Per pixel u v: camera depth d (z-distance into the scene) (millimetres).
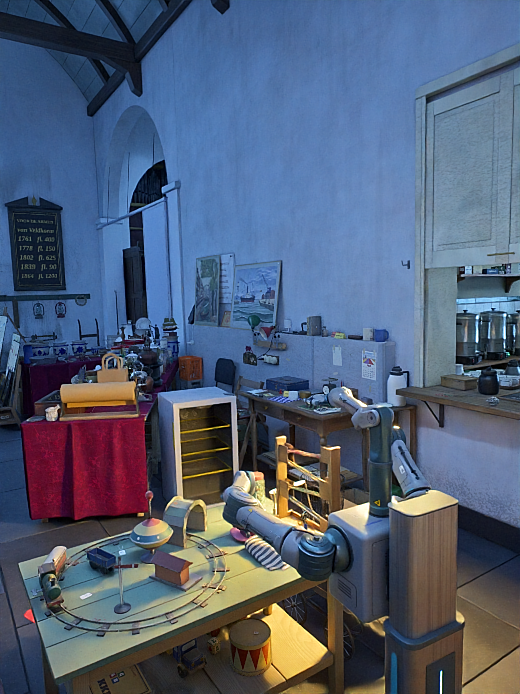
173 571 1722
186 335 6864
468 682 2071
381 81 3636
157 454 4844
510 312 5136
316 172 4319
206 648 1997
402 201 3569
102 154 9331
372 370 3791
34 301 9358
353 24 3817
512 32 2819
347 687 2056
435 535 1215
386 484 1361
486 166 2979
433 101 3245
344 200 4060
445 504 1233
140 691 1718
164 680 1838
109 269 9761
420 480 1557
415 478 1563
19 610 2624
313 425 3611
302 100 4394
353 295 4066
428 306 3456
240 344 5418
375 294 3863
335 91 4041
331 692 1985
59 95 9308
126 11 7027
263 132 4930
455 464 3382
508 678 2080
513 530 3056
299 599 2651
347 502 3405
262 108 4910
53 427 3486
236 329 5463
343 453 4152
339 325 4238
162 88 6838
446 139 3189
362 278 3965
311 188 4393
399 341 3701
